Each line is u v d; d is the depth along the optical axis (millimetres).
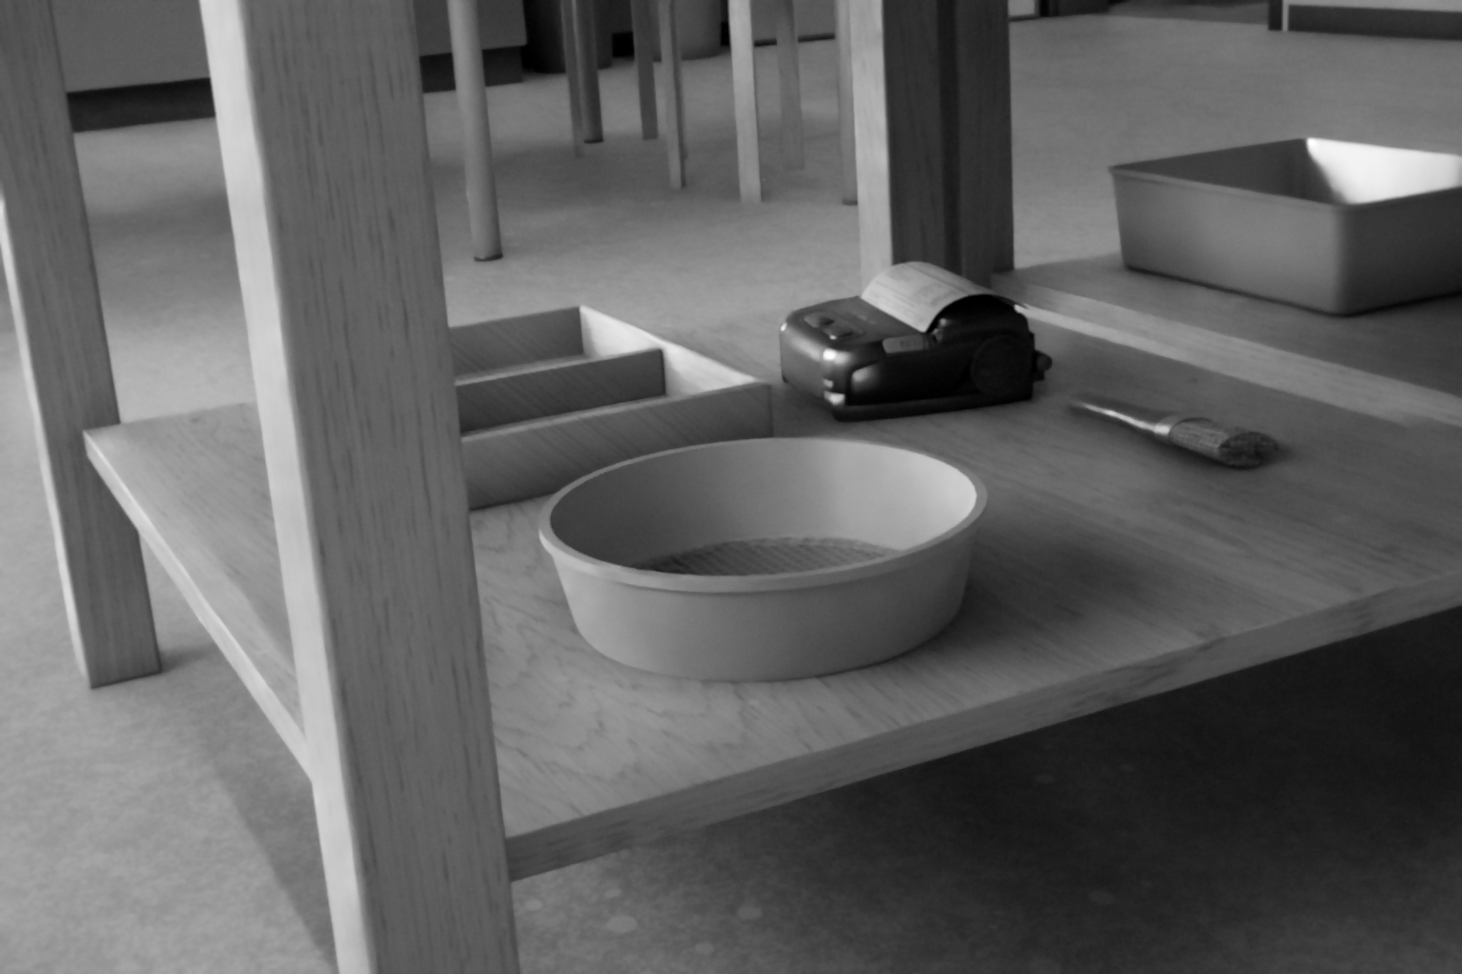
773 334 1390
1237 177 1574
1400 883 953
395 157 551
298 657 618
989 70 1500
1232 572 880
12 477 1810
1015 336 1158
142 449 1202
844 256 2574
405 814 603
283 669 842
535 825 687
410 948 615
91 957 966
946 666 798
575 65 3622
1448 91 3775
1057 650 807
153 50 4661
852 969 911
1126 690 793
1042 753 1116
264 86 530
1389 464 1015
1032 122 3734
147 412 2012
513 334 1320
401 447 573
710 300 2362
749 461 954
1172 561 898
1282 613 829
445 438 579
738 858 1020
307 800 1119
